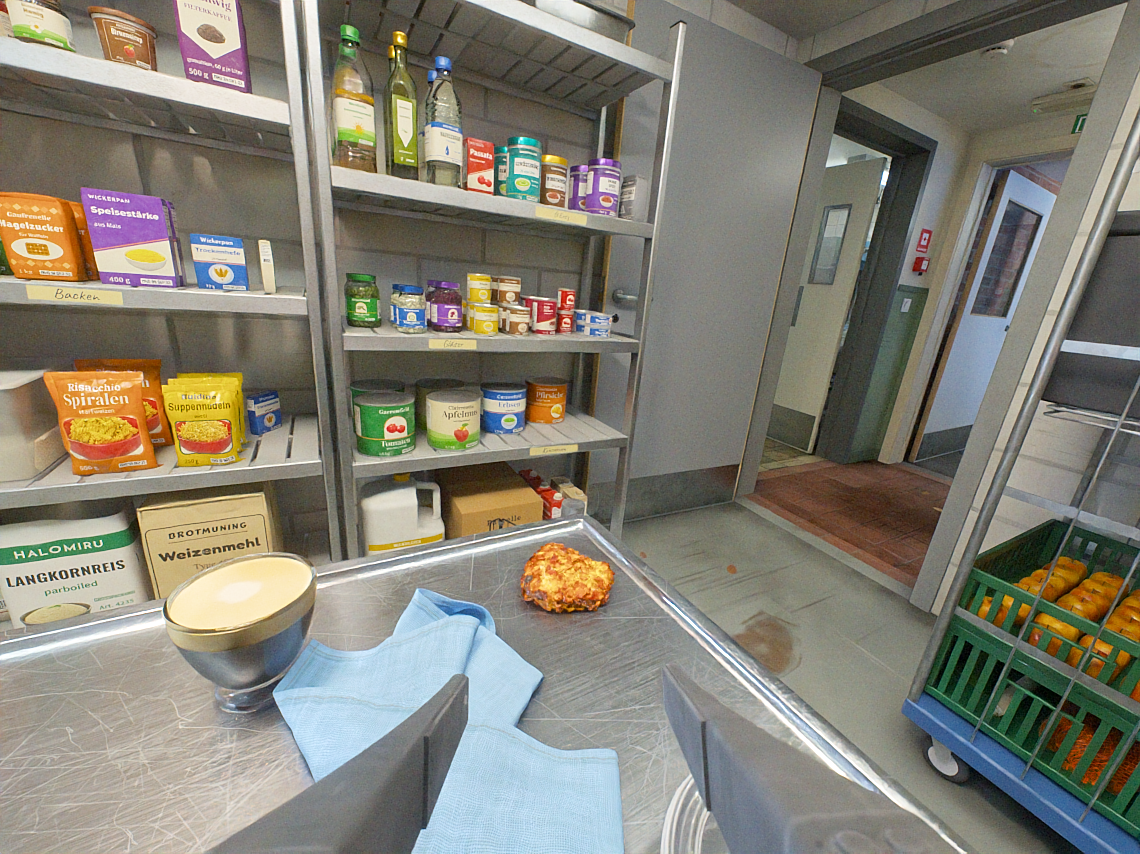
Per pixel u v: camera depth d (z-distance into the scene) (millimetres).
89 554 1030
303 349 1461
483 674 256
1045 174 3501
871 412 3306
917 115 2560
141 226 883
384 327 1261
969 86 2284
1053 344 858
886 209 2918
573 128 1662
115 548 1052
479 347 1266
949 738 1058
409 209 1429
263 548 1170
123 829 187
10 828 184
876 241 2995
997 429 1519
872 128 2449
